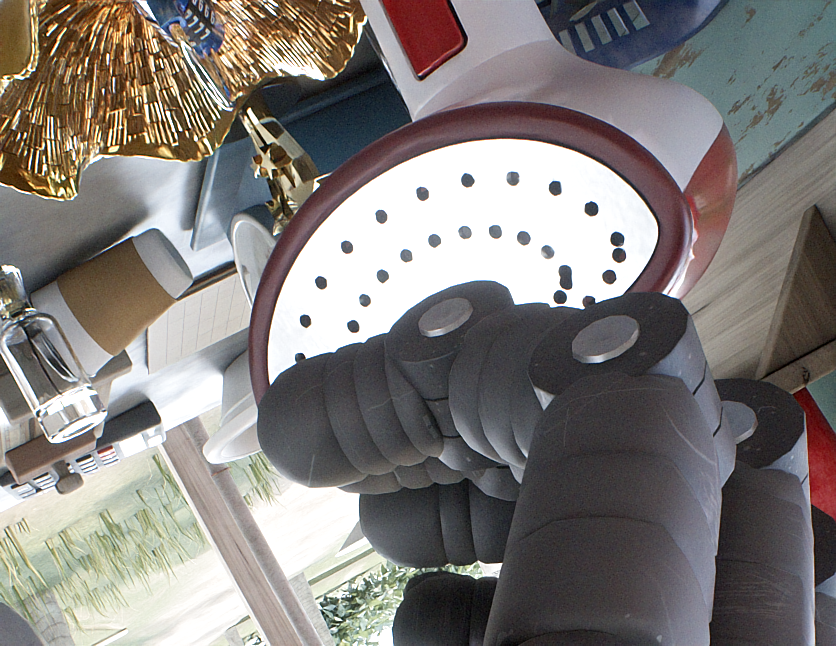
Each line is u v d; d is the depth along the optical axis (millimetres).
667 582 94
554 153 283
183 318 1199
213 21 598
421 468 150
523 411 118
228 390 1510
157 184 876
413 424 129
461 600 174
